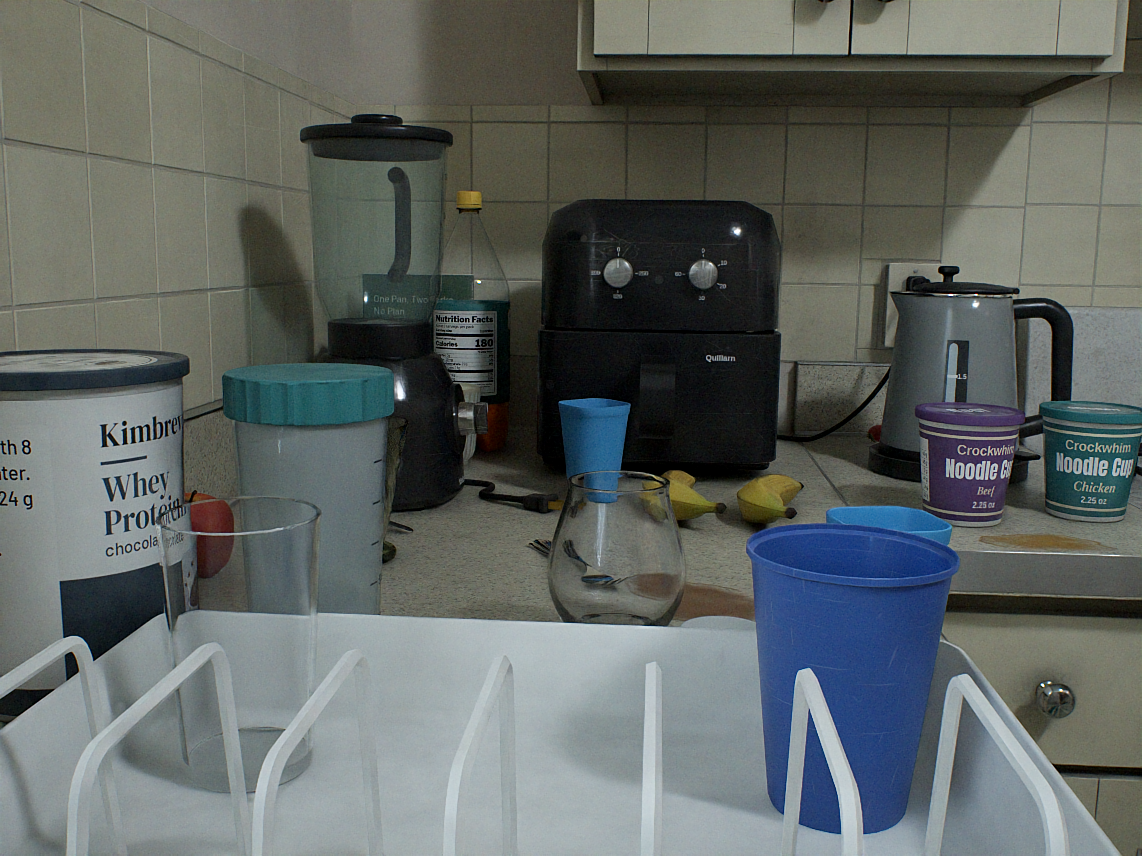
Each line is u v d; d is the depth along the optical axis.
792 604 0.462
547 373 1.214
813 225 1.538
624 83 1.428
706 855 0.460
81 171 0.824
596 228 1.185
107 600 0.587
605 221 1.185
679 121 1.531
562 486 1.201
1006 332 1.236
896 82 1.385
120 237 0.887
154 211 0.948
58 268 0.796
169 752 0.547
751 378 1.191
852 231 1.535
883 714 0.462
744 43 1.205
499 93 1.548
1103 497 1.058
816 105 1.509
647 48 1.215
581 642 0.579
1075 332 1.482
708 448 1.207
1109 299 1.521
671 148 1.537
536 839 0.471
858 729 0.463
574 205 1.214
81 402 0.563
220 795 0.504
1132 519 1.081
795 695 0.392
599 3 1.211
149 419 0.593
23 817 0.452
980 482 1.029
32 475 0.561
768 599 0.475
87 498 0.572
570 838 0.472
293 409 0.584
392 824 0.481
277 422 0.587
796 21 1.197
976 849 0.466
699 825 0.484
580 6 1.232
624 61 1.238
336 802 0.500
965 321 1.223
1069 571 0.954
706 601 0.810
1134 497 1.237
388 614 0.774
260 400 0.586
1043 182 1.503
